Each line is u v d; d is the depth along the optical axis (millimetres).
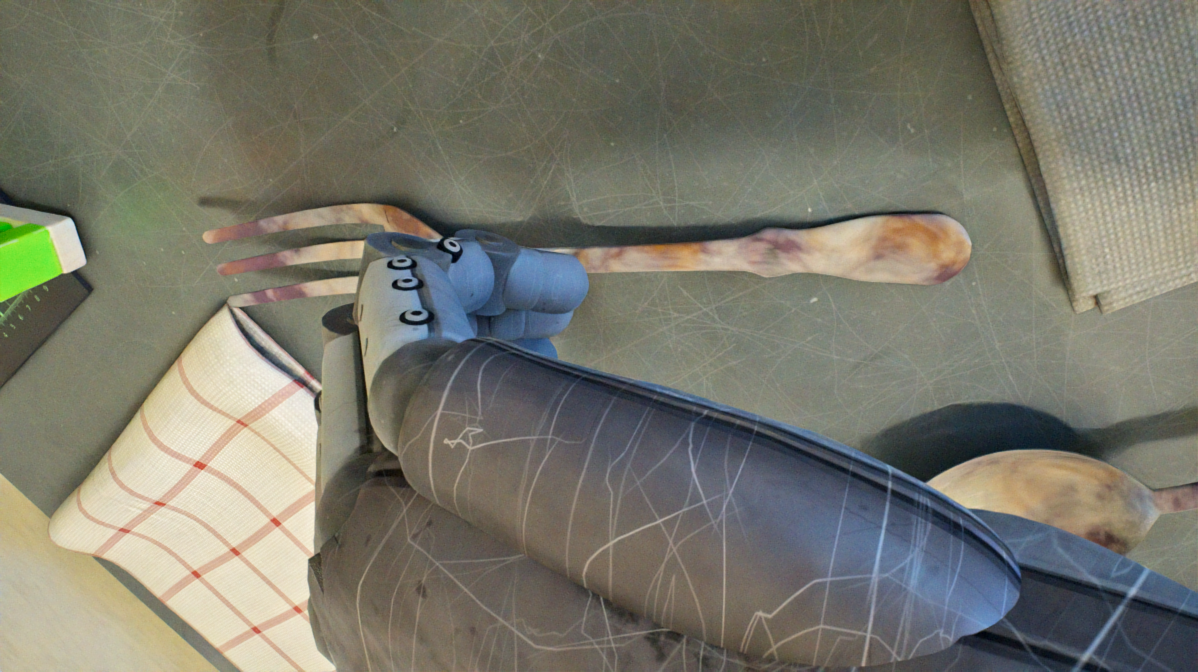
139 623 465
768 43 180
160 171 255
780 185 196
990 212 185
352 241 244
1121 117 161
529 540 59
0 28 244
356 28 208
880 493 54
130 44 232
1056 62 160
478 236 108
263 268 245
